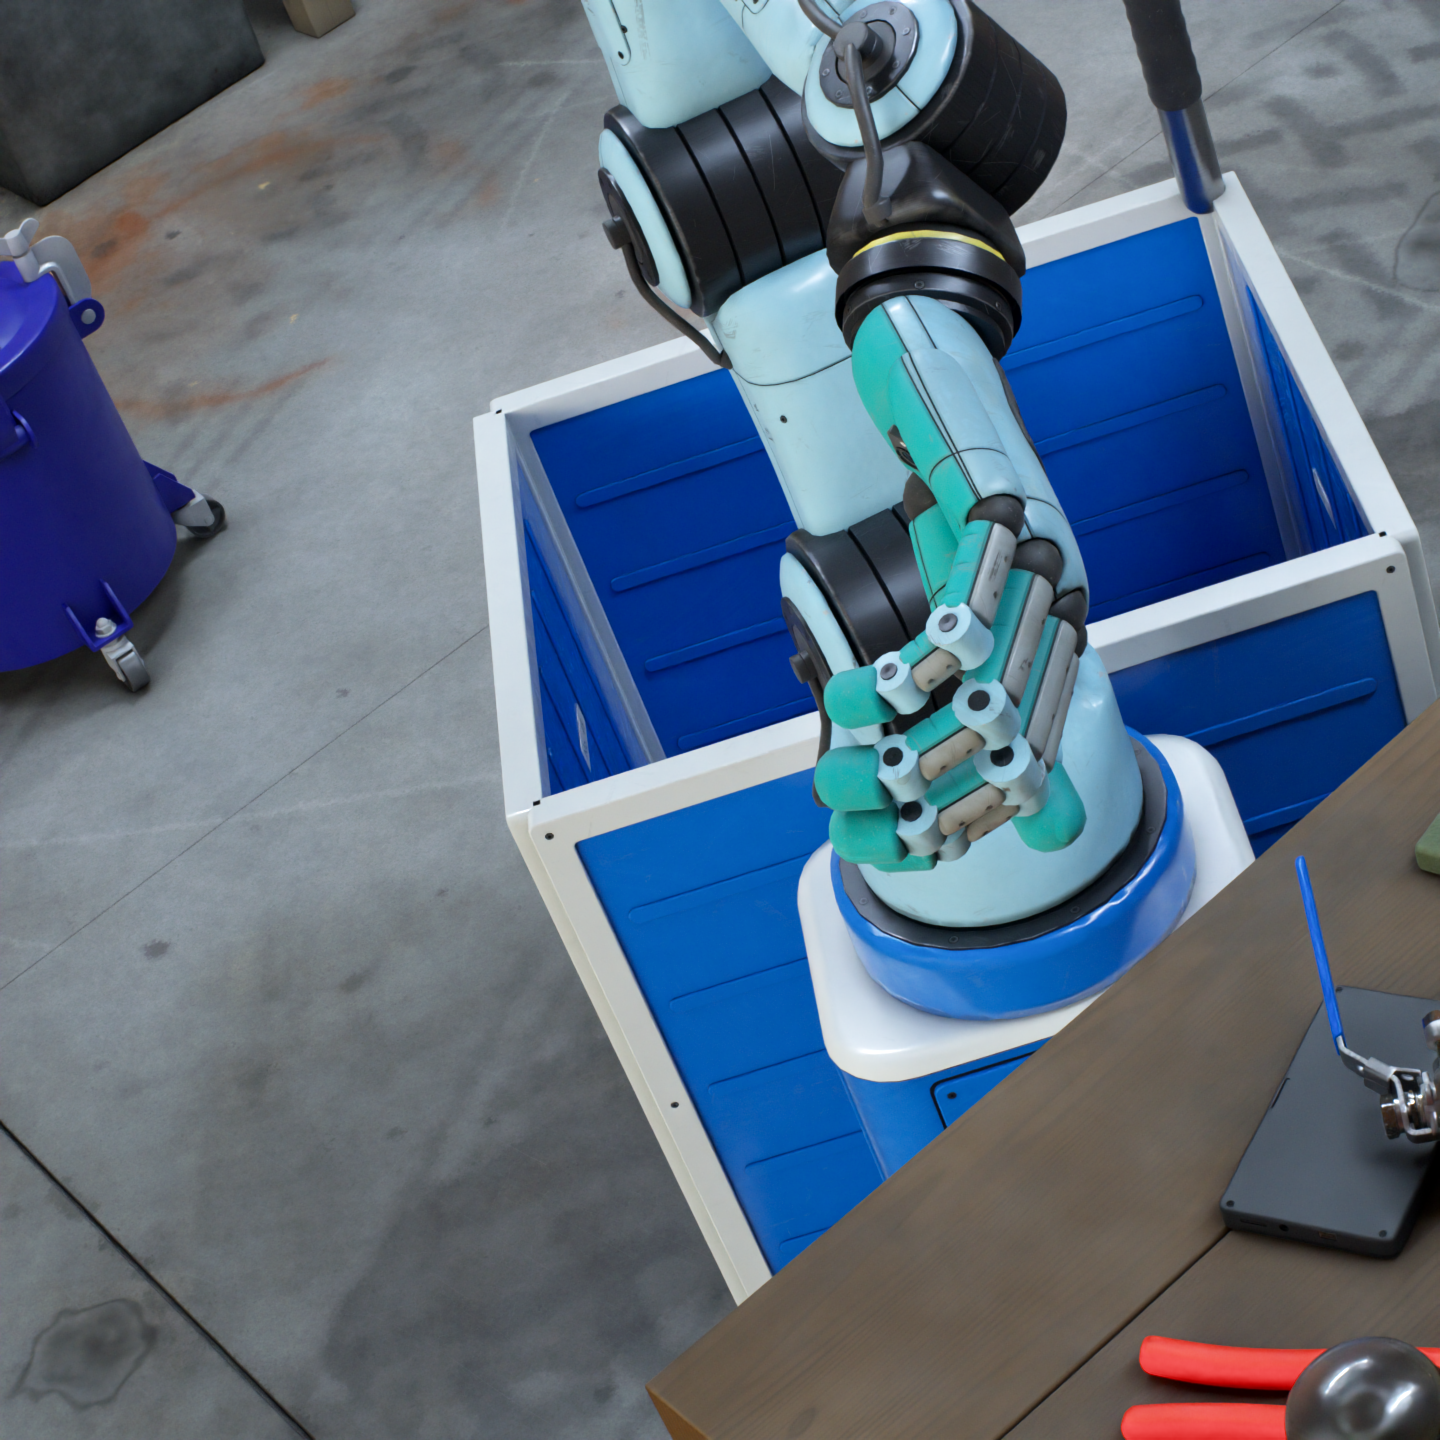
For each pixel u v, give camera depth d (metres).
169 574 3.549
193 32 4.433
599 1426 2.422
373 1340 2.564
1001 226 1.129
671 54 1.528
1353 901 1.464
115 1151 2.837
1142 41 2.106
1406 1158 1.321
